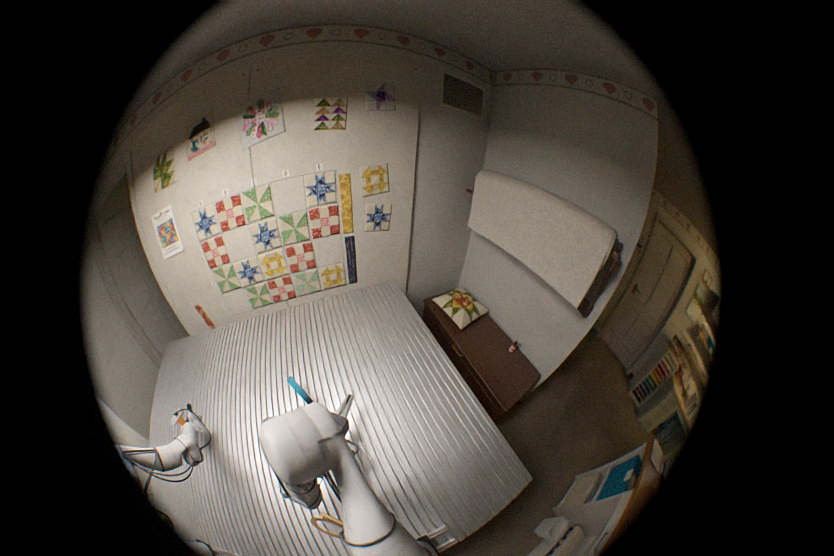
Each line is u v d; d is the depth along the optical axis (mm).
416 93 723
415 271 1517
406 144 898
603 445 663
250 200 695
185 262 602
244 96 377
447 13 252
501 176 907
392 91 678
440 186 1175
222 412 467
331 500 346
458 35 417
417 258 1450
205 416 405
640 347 1006
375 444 528
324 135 702
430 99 788
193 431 242
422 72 661
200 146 378
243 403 533
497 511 295
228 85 282
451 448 518
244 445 399
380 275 1350
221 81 239
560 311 899
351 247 1127
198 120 287
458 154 1078
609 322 1590
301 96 528
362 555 76
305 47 363
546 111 580
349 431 558
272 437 130
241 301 941
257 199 714
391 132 826
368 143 818
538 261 797
